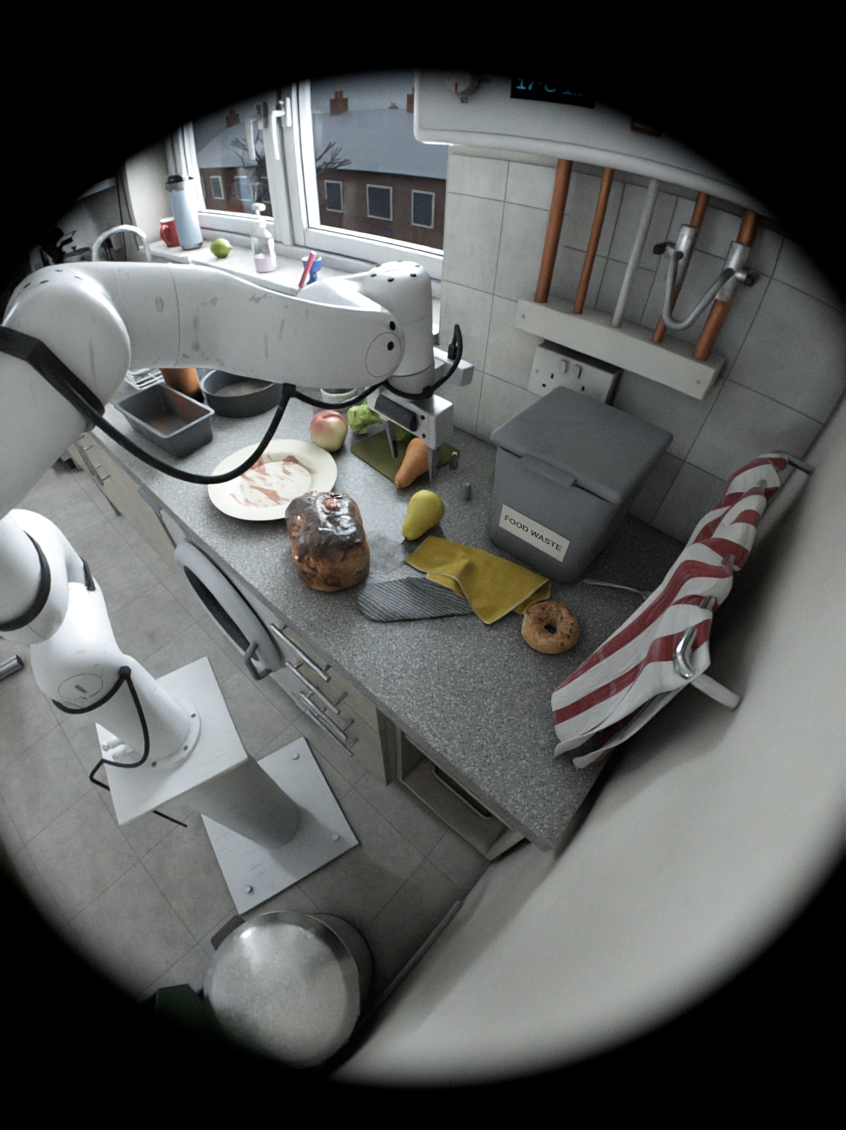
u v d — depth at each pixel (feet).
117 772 2.152
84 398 0.839
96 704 1.611
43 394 0.794
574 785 1.733
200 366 1.214
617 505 1.884
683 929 0.540
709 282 1.747
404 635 2.162
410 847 4.128
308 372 1.240
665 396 2.195
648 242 1.813
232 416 3.350
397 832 4.212
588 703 1.689
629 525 2.699
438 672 2.041
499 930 1.622
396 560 2.471
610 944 0.713
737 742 0.820
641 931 0.648
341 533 2.157
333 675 2.819
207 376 3.441
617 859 1.017
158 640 5.491
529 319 2.237
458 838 4.188
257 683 5.171
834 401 1.658
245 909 3.687
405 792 4.455
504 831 3.582
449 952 2.300
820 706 0.593
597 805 1.650
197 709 2.397
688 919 0.549
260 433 3.232
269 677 5.225
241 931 2.440
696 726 1.147
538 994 0.814
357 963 2.600
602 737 1.766
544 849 1.656
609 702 1.582
